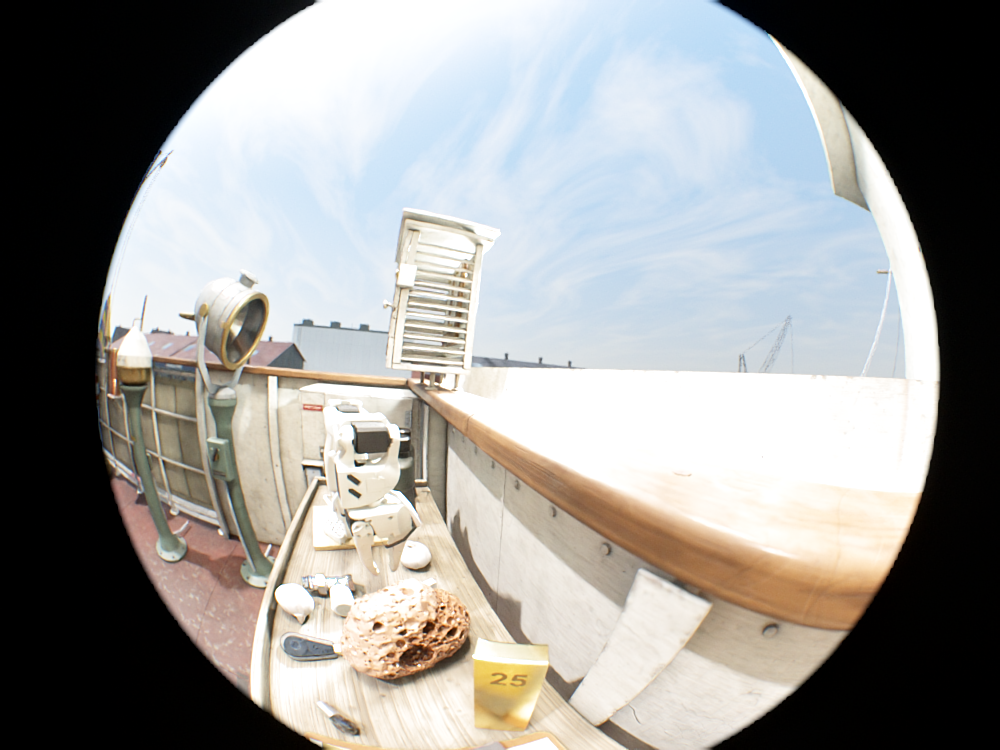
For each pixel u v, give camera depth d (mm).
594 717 70
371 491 200
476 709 73
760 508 79
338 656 109
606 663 97
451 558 364
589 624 193
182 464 548
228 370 787
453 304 828
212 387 552
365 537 185
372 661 100
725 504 93
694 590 100
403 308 646
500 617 375
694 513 92
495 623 230
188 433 633
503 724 67
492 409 428
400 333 645
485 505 462
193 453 646
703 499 104
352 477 191
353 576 257
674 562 87
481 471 488
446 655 154
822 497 62
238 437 851
